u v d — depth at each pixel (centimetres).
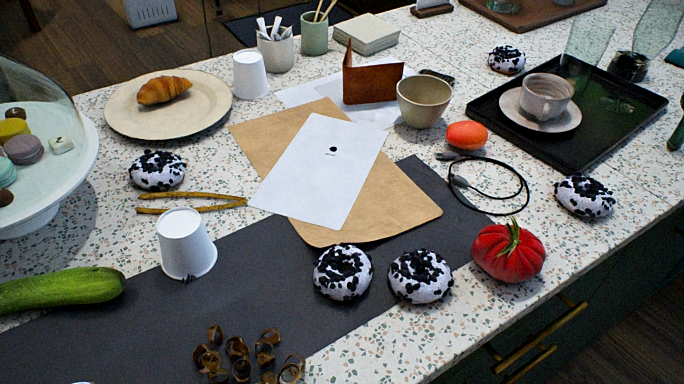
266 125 88.3
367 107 93.5
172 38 302.1
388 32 108.9
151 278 63.7
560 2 130.2
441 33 116.7
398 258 64.0
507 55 105.0
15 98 179.0
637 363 155.5
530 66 106.6
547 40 115.7
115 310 60.2
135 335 57.8
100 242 67.9
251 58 92.1
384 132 87.7
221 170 79.4
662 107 92.7
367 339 58.4
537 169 81.8
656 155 85.4
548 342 101.5
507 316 61.3
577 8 124.6
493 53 104.4
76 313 59.7
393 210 73.4
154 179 73.6
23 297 57.6
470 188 78.0
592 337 140.1
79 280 58.0
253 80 92.2
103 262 65.5
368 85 91.3
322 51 107.1
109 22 315.1
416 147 85.1
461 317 61.0
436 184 78.3
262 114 90.9
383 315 60.9
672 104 97.3
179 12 328.6
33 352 56.0
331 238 67.9
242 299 61.3
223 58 105.3
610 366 154.5
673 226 100.8
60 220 70.7
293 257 66.8
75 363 55.0
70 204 73.0
